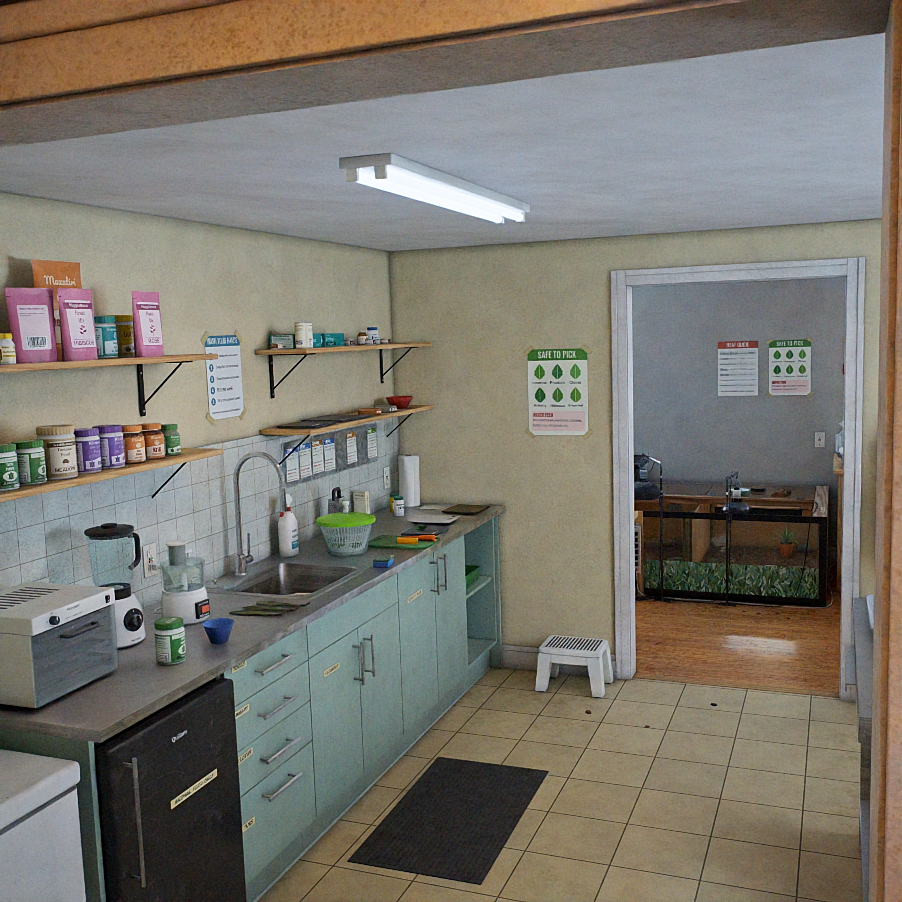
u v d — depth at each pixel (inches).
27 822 87.91
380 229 168.03
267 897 129.24
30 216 118.62
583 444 202.43
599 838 141.43
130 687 106.41
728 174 118.92
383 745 158.13
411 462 210.55
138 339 124.50
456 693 195.65
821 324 290.60
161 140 88.00
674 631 236.01
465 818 148.27
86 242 127.50
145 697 103.27
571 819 147.18
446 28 27.28
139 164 99.47
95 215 128.97
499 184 120.97
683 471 310.58
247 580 153.51
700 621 243.29
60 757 96.98
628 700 193.35
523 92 74.62
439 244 200.07
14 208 116.31
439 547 175.14
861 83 75.26
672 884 129.19
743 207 153.30
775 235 184.10
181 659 113.86
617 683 202.77
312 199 128.78
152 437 128.14
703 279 189.37
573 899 126.52
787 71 70.92
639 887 128.75
